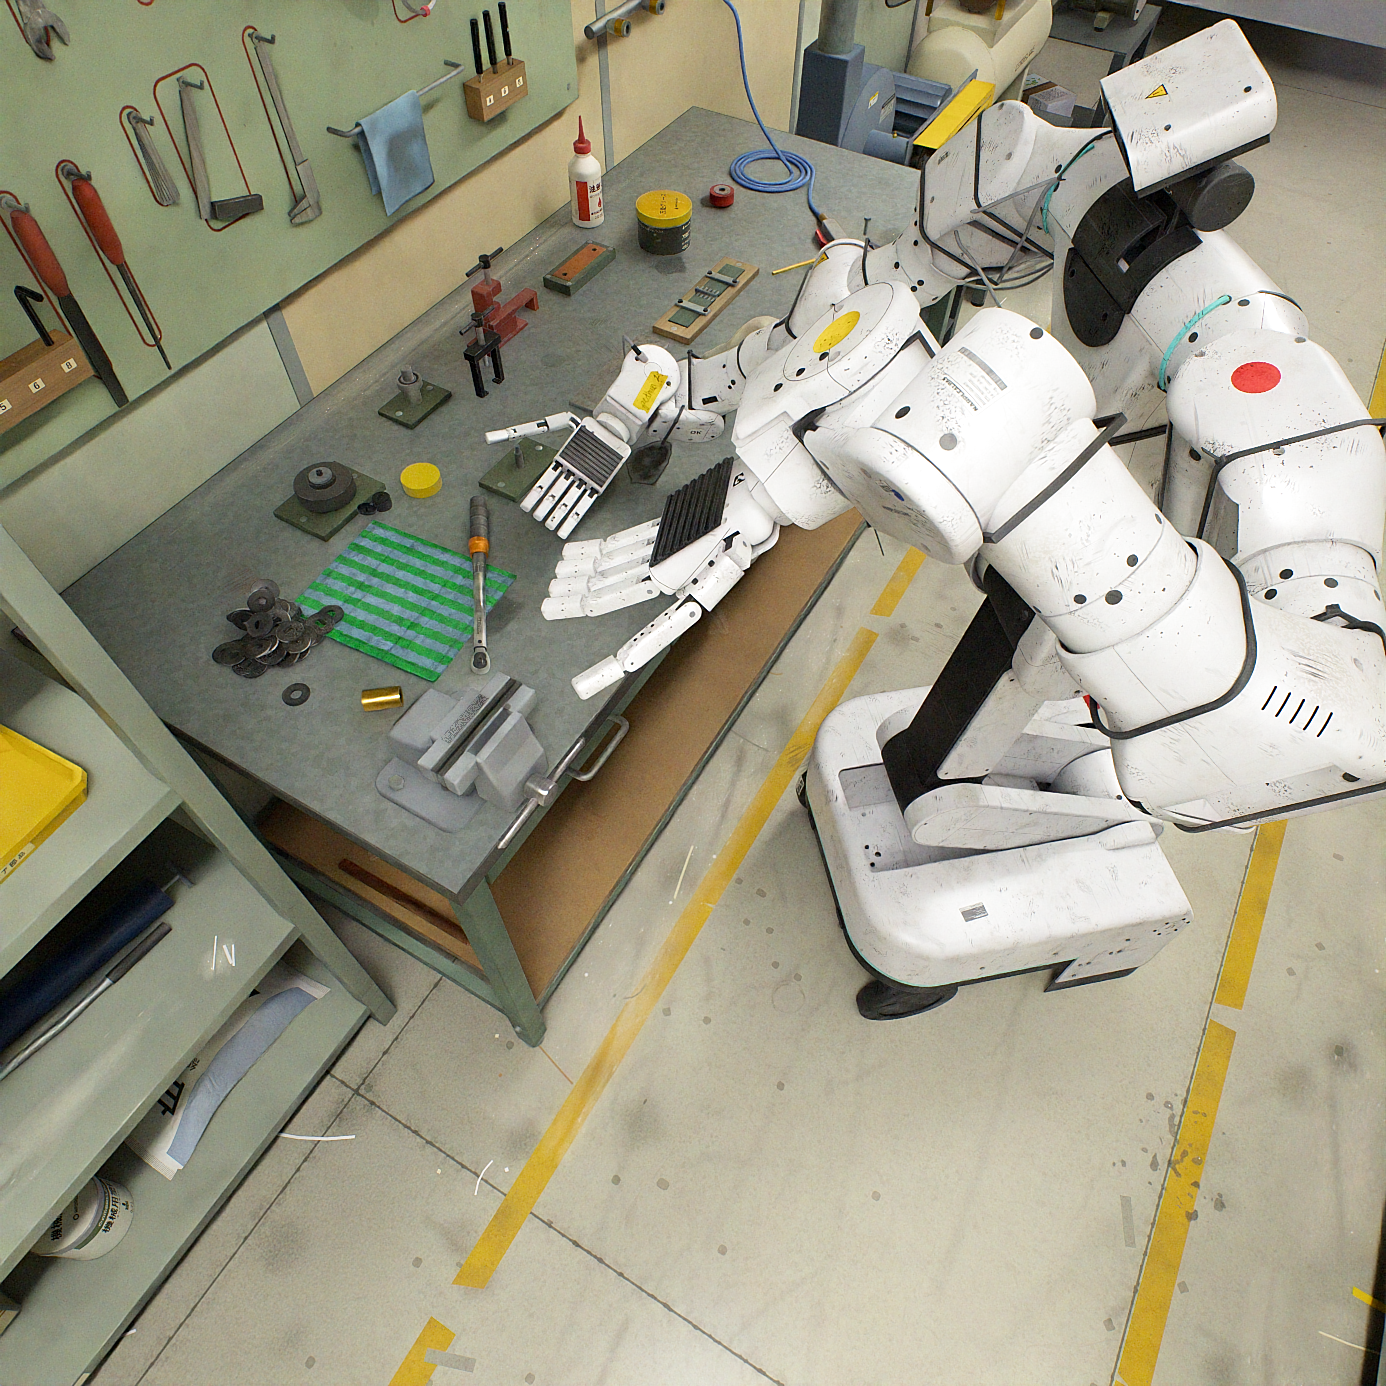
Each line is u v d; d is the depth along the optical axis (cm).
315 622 126.7
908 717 151.7
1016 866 156.7
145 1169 151.9
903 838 177.2
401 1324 150.6
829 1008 180.6
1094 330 83.1
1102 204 81.5
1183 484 70.1
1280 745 46.3
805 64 208.5
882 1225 159.8
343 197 140.6
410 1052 174.6
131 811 101.6
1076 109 368.3
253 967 132.6
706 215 188.8
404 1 133.7
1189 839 202.7
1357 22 399.6
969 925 150.7
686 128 209.7
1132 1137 168.5
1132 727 49.7
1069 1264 157.1
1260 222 349.2
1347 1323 153.0
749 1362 148.6
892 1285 154.9
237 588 130.5
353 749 115.9
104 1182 144.1
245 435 146.1
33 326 110.3
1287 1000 183.1
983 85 235.6
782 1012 180.0
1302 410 62.4
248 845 118.8
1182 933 190.5
